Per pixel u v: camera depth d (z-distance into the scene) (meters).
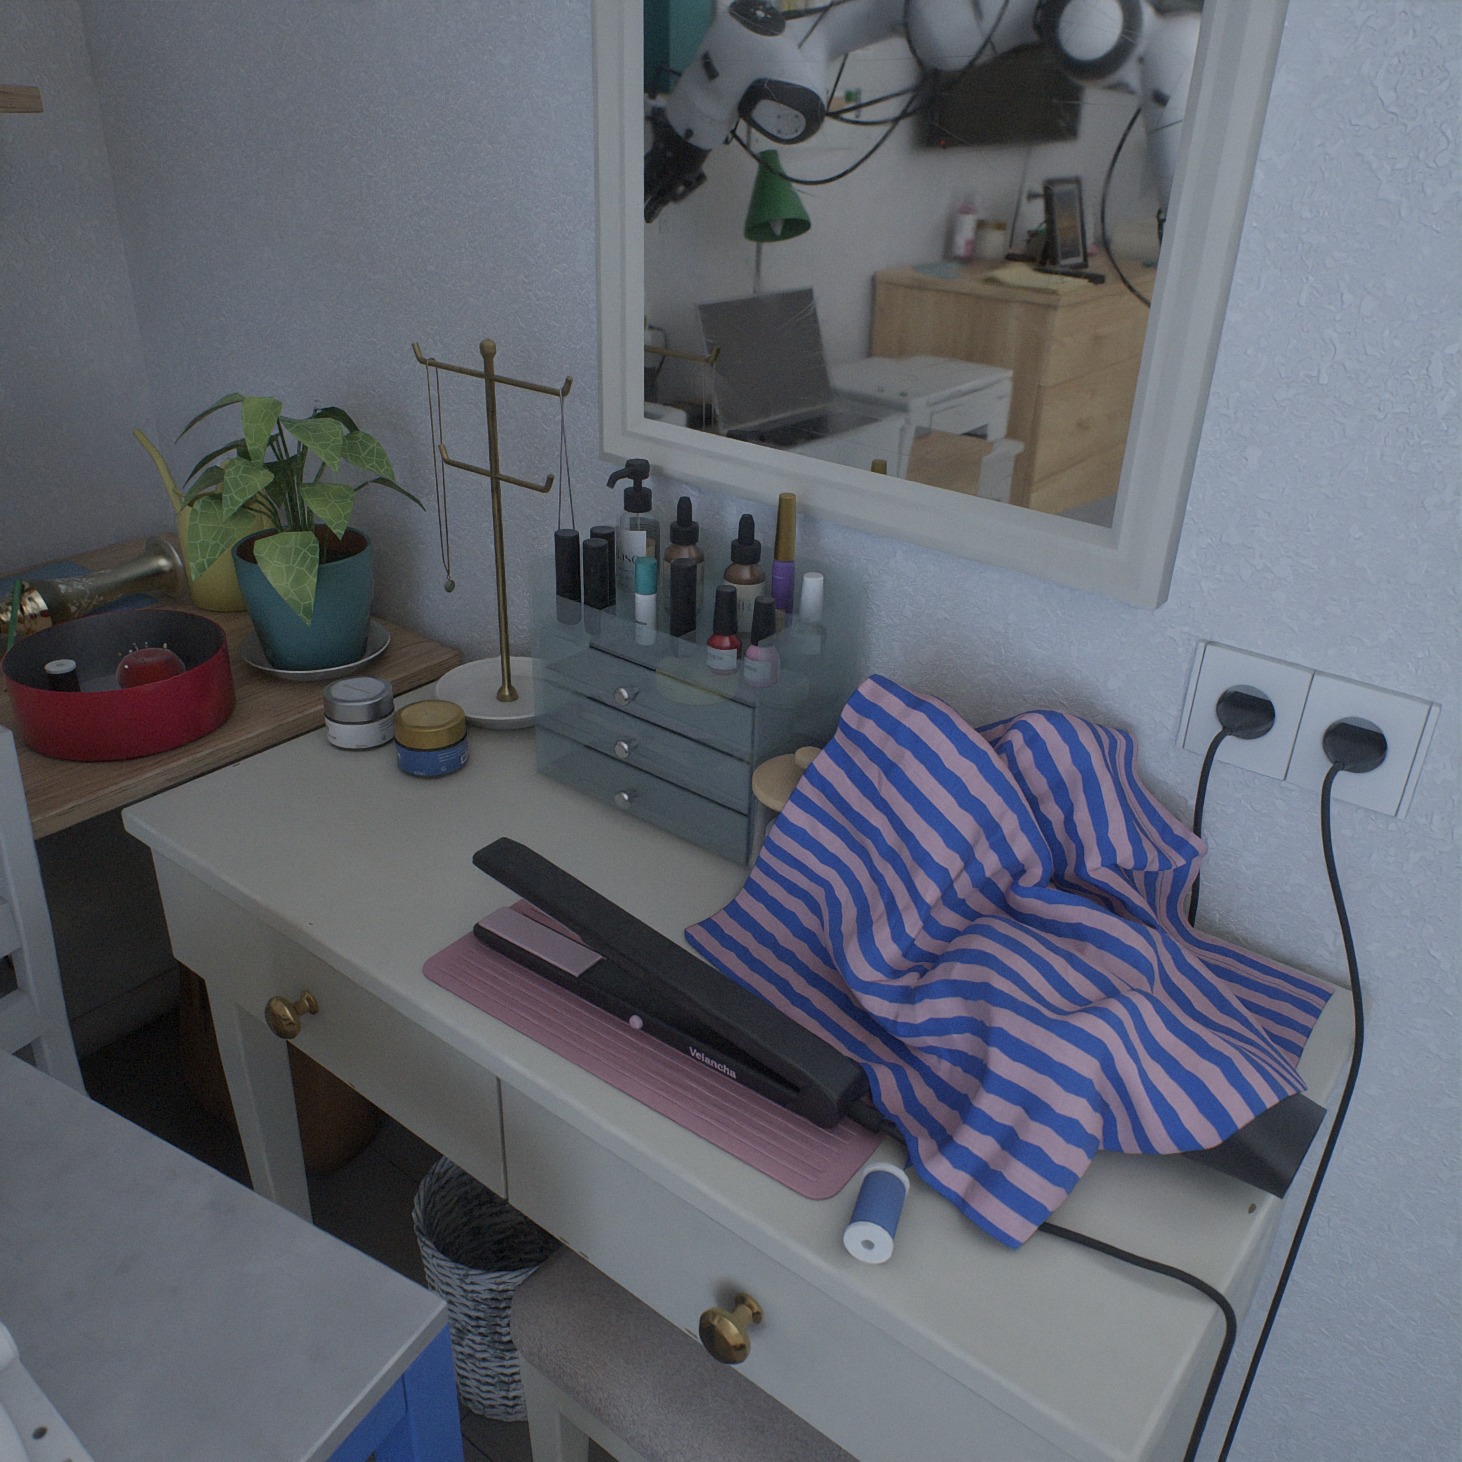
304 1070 1.599
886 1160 0.720
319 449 1.162
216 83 1.324
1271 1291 1.026
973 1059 0.743
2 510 1.524
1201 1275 0.658
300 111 1.258
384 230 1.242
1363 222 0.726
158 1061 1.841
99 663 1.265
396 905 0.921
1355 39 0.699
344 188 1.257
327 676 1.284
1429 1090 0.884
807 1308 0.697
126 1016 1.876
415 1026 0.865
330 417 1.280
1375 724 0.812
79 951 1.790
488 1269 1.478
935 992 0.762
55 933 1.752
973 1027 0.744
